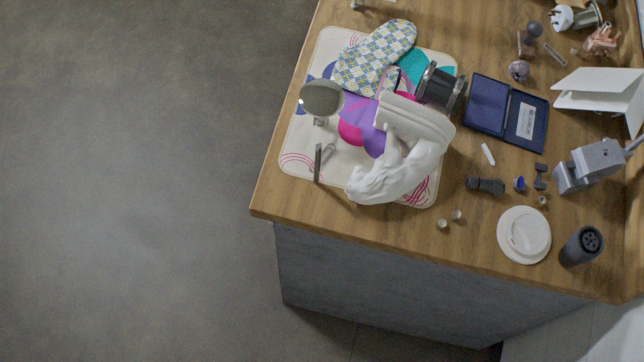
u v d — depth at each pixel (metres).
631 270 0.764
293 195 0.831
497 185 0.820
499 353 1.385
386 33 0.953
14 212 1.590
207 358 1.446
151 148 1.698
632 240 0.786
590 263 0.800
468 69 0.939
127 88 1.787
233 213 1.621
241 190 1.652
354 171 0.815
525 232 0.802
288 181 0.840
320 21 0.969
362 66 0.912
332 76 0.903
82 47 1.857
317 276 1.133
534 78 0.940
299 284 1.242
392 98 0.790
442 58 0.945
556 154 0.877
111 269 1.535
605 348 0.824
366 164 0.855
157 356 1.440
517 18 0.998
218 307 1.506
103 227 1.586
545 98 0.923
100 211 1.606
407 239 0.809
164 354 1.443
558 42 0.980
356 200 0.803
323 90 0.813
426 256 0.805
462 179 0.852
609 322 0.839
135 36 1.879
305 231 0.891
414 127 0.788
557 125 0.901
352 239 0.820
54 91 1.778
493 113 0.890
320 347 1.472
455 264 0.805
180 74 1.815
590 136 0.896
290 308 1.514
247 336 1.477
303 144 0.865
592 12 0.960
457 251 0.803
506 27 0.986
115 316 1.479
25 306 1.470
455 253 0.802
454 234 0.814
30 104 1.754
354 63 0.914
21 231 1.566
